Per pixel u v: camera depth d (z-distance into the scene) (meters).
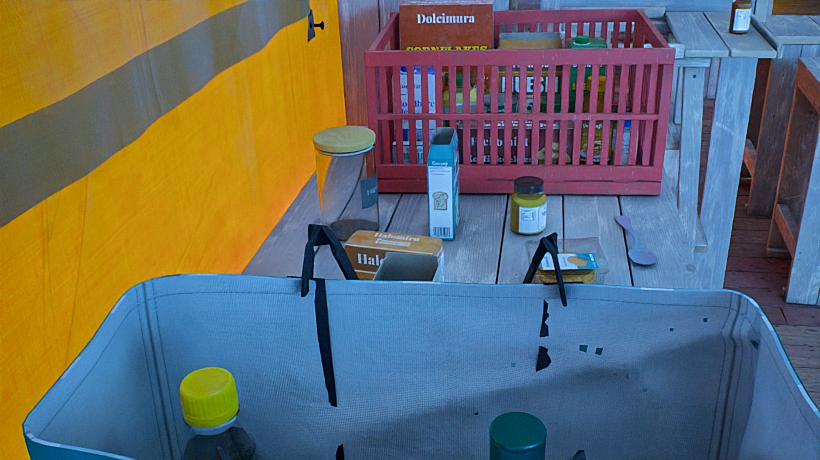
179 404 0.580
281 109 1.593
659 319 0.533
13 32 0.766
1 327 0.784
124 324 0.510
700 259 2.485
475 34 1.643
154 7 1.040
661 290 0.520
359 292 0.564
